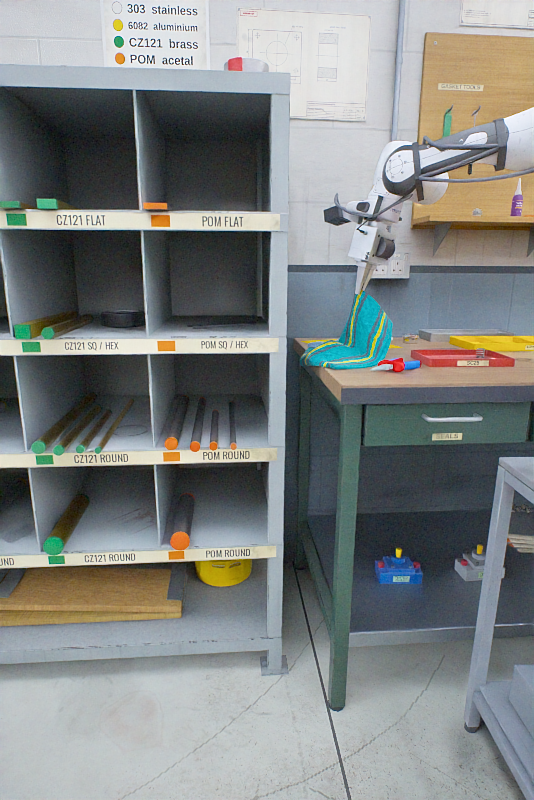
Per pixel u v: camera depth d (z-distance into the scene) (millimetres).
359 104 1592
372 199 1208
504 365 1249
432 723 1289
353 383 1066
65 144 1548
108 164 1572
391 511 1986
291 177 1636
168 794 1111
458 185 1662
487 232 1732
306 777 1150
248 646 1423
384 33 1548
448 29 1559
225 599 1587
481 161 1003
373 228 1202
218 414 1509
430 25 1552
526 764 1024
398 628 1317
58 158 1492
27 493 1639
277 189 1116
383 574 1494
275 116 1078
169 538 1370
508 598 1438
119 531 1405
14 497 1580
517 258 1764
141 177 1104
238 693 1380
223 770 1166
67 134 1522
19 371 1185
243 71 1050
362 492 1954
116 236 1629
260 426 1429
